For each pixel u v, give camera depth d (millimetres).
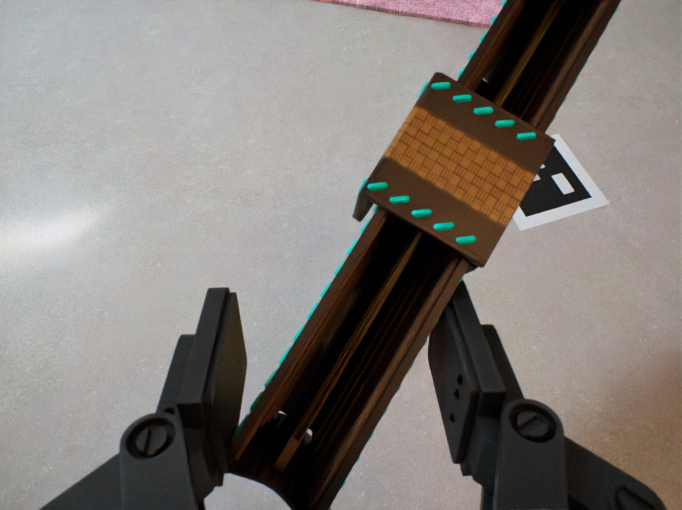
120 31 495
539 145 133
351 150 414
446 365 129
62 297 350
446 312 127
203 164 408
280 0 517
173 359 124
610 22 491
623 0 508
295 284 352
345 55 473
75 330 337
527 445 98
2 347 332
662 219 375
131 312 343
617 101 437
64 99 449
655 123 424
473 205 129
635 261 357
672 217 376
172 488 91
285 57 473
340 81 455
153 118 435
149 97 448
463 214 129
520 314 338
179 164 409
